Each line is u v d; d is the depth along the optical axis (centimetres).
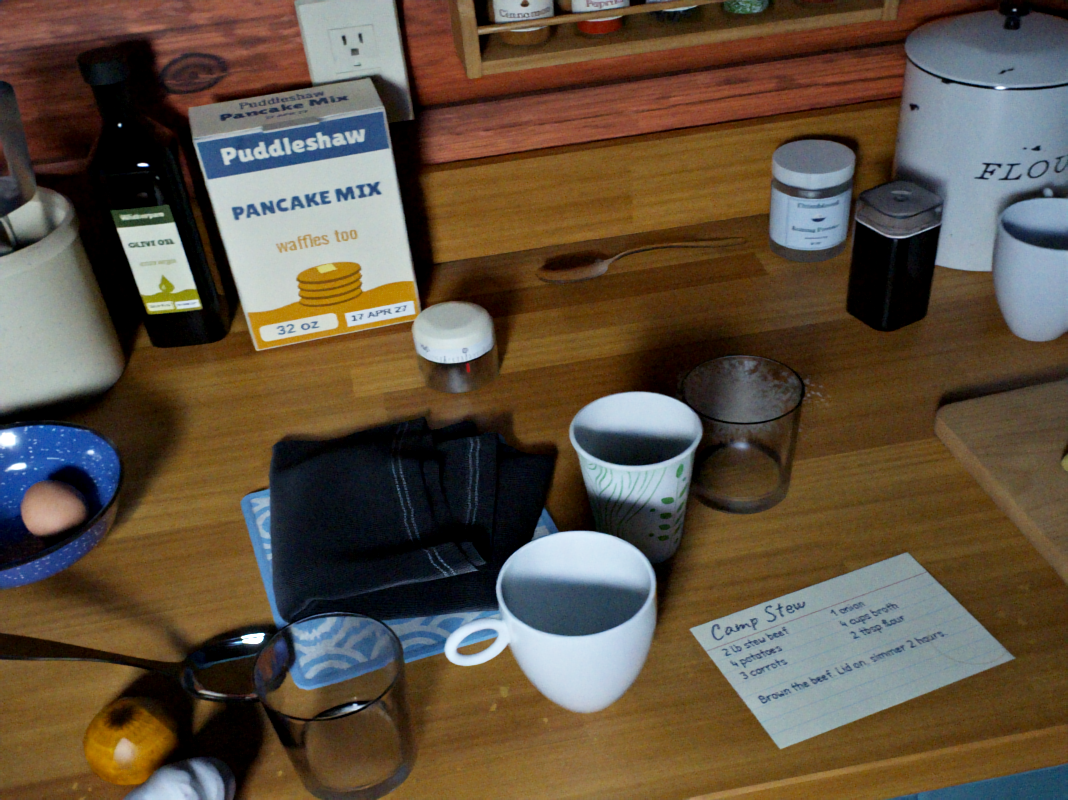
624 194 115.5
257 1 101.4
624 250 116.7
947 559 83.2
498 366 102.5
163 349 109.3
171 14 100.9
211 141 94.6
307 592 80.2
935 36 103.2
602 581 75.5
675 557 85.2
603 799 70.7
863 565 83.3
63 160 109.0
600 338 105.9
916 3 110.2
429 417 99.1
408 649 80.0
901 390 97.5
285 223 100.7
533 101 112.7
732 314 107.3
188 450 98.0
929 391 97.2
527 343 106.1
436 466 89.5
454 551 80.7
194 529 90.8
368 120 96.6
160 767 69.2
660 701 75.8
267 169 97.2
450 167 111.4
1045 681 74.9
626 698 76.1
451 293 113.0
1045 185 103.8
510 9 98.5
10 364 98.3
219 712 77.5
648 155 113.2
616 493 79.2
